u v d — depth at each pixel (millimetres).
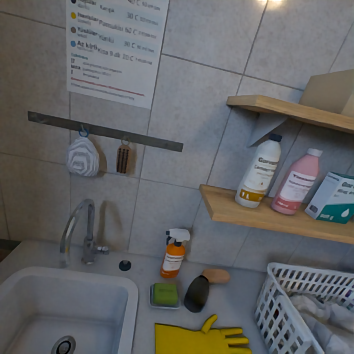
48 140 608
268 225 521
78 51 507
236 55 520
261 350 574
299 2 475
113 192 693
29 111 566
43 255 712
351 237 546
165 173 665
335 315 645
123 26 487
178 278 747
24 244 738
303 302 653
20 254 695
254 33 500
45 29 488
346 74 418
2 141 607
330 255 849
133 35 495
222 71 537
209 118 590
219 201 577
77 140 560
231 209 545
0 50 505
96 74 531
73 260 720
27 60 516
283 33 501
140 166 652
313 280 670
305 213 636
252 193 554
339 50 522
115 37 496
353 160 659
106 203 712
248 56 522
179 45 508
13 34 491
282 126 604
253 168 538
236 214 523
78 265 705
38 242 761
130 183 679
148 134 607
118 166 588
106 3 467
